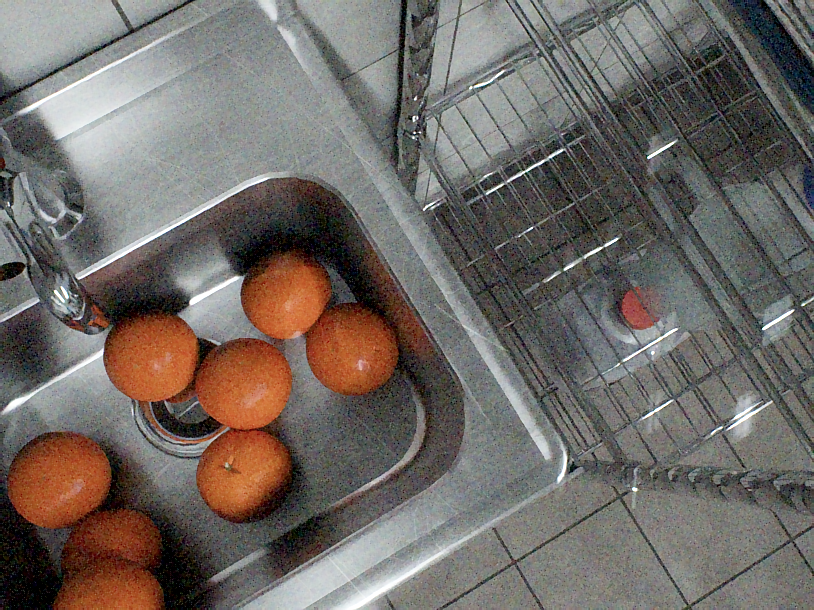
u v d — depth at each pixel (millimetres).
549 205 862
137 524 573
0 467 622
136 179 535
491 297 1418
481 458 512
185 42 516
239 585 556
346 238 592
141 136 540
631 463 824
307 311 591
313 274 595
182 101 544
